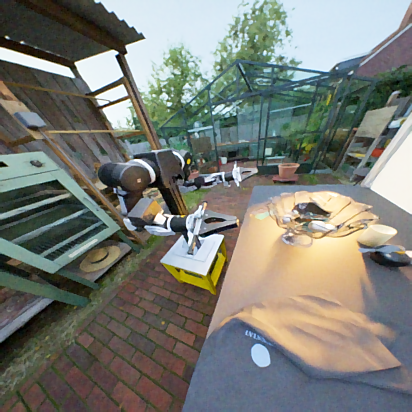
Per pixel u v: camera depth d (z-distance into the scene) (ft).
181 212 2.056
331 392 0.800
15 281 2.352
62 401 2.125
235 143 16.563
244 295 1.348
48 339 2.881
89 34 2.760
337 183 7.852
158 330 2.776
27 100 3.319
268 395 0.820
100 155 4.908
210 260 2.600
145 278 3.921
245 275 1.535
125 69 3.592
